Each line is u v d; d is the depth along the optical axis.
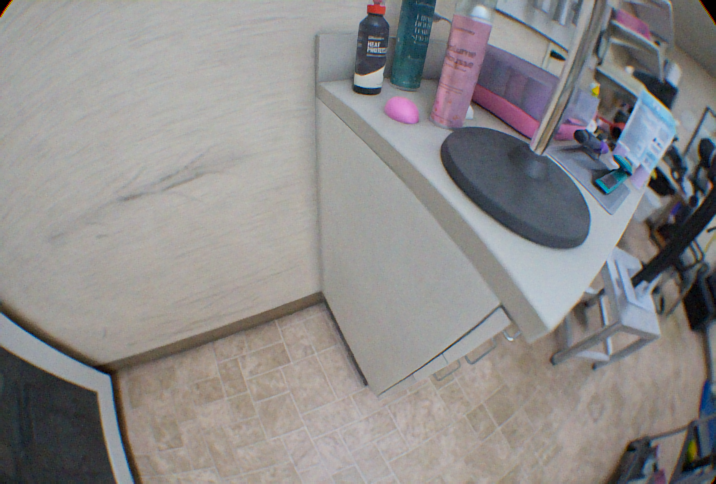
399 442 0.773
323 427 0.794
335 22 0.327
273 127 0.445
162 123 0.323
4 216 0.164
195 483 0.569
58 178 0.242
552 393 0.864
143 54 0.218
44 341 0.409
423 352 0.363
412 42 0.326
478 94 0.391
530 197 0.210
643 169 0.322
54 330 0.423
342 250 0.582
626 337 1.014
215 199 0.501
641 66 0.579
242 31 0.278
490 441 0.759
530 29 0.434
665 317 1.013
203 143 0.396
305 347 0.978
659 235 1.588
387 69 0.425
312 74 0.394
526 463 0.676
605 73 0.591
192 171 0.424
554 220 0.198
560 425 0.760
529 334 0.172
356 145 0.352
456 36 0.217
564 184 0.237
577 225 0.201
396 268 0.364
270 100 0.399
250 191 0.533
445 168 0.252
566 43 0.480
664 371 0.801
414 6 0.275
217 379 0.851
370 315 0.546
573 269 0.186
